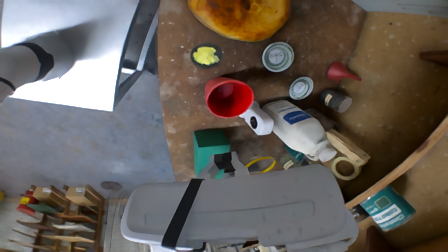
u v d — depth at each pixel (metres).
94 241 1.285
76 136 1.202
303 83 0.460
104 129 1.266
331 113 0.583
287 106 0.441
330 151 0.309
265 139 0.613
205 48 0.319
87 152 1.363
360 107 0.456
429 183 0.234
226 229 0.087
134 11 0.296
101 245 1.359
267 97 0.470
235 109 0.378
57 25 0.236
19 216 1.172
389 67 0.329
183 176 0.632
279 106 0.449
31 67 0.182
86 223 1.576
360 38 0.386
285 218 0.096
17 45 0.150
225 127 0.506
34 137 1.016
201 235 0.086
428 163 0.246
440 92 0.208
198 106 0.424
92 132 1.240
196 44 0.308
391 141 0.358
